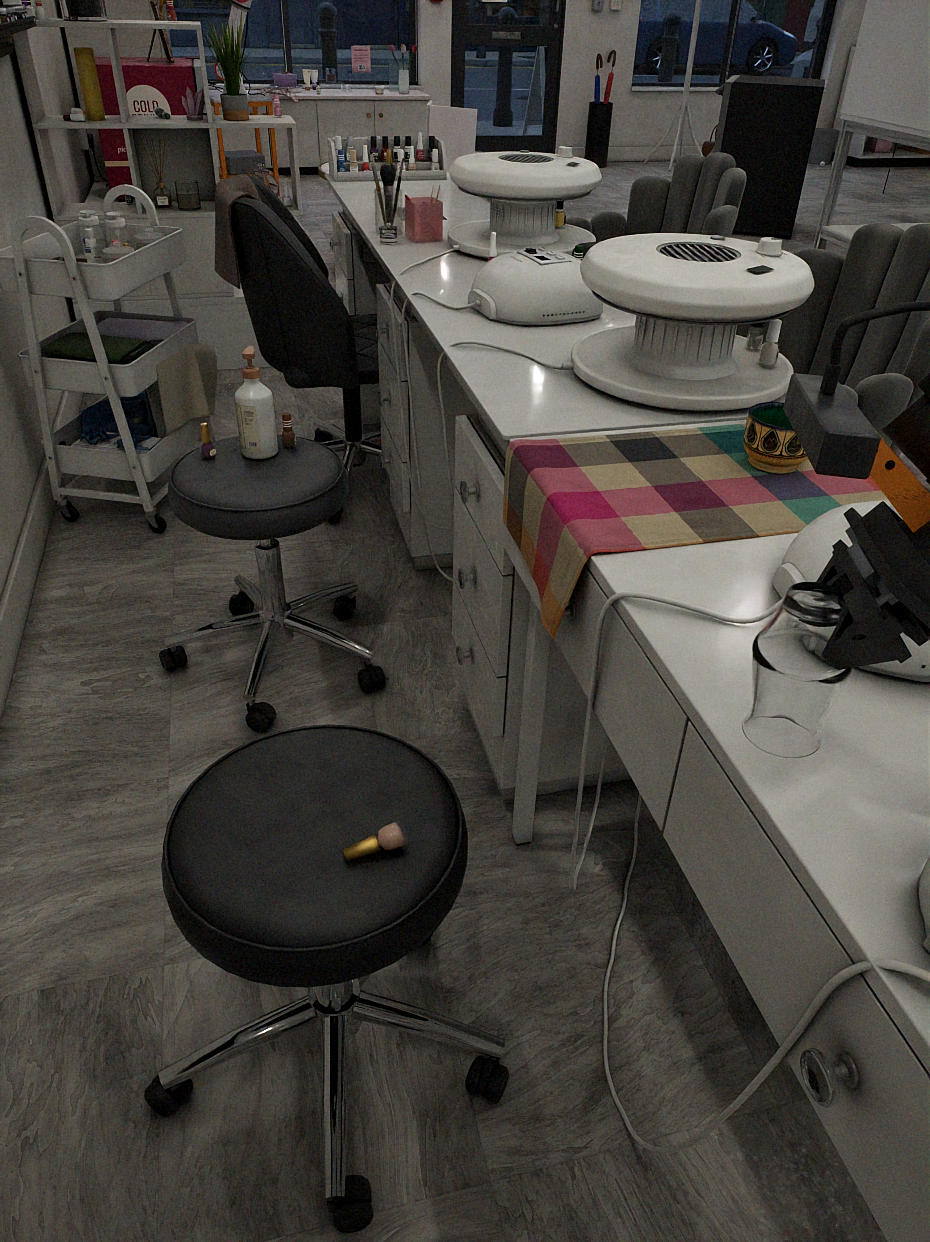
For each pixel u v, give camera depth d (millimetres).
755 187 5558
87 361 2225
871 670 806
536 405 1308
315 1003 1209
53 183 3103
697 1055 1303
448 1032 1209
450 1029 1211
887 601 597
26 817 1637
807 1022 640
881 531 589
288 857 976
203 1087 1248
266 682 1969
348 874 959
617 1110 1237
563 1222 1123
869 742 735
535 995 1374
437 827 1017
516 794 1558
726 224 2488
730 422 1275
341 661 2037
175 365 2438
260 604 1999
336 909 924
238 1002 1352
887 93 4296
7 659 1938
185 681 1965
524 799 1542
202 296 3365
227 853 978
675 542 991
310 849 986
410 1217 1123
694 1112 1237
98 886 1518
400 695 1945
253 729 1832
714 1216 1133
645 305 1230
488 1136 1204
